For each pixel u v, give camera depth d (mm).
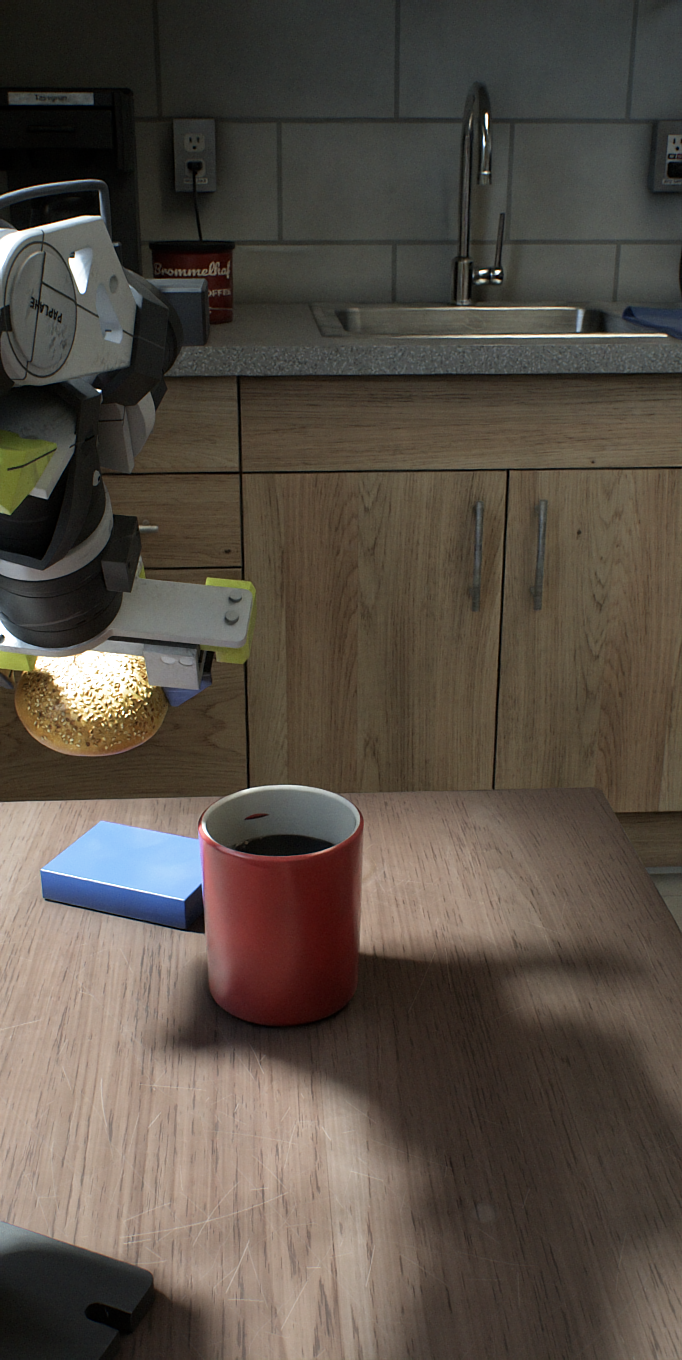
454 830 846
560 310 2346
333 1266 510
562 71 2320
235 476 1953
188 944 721
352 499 1976
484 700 2106
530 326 2351
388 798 888
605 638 2081
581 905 760
